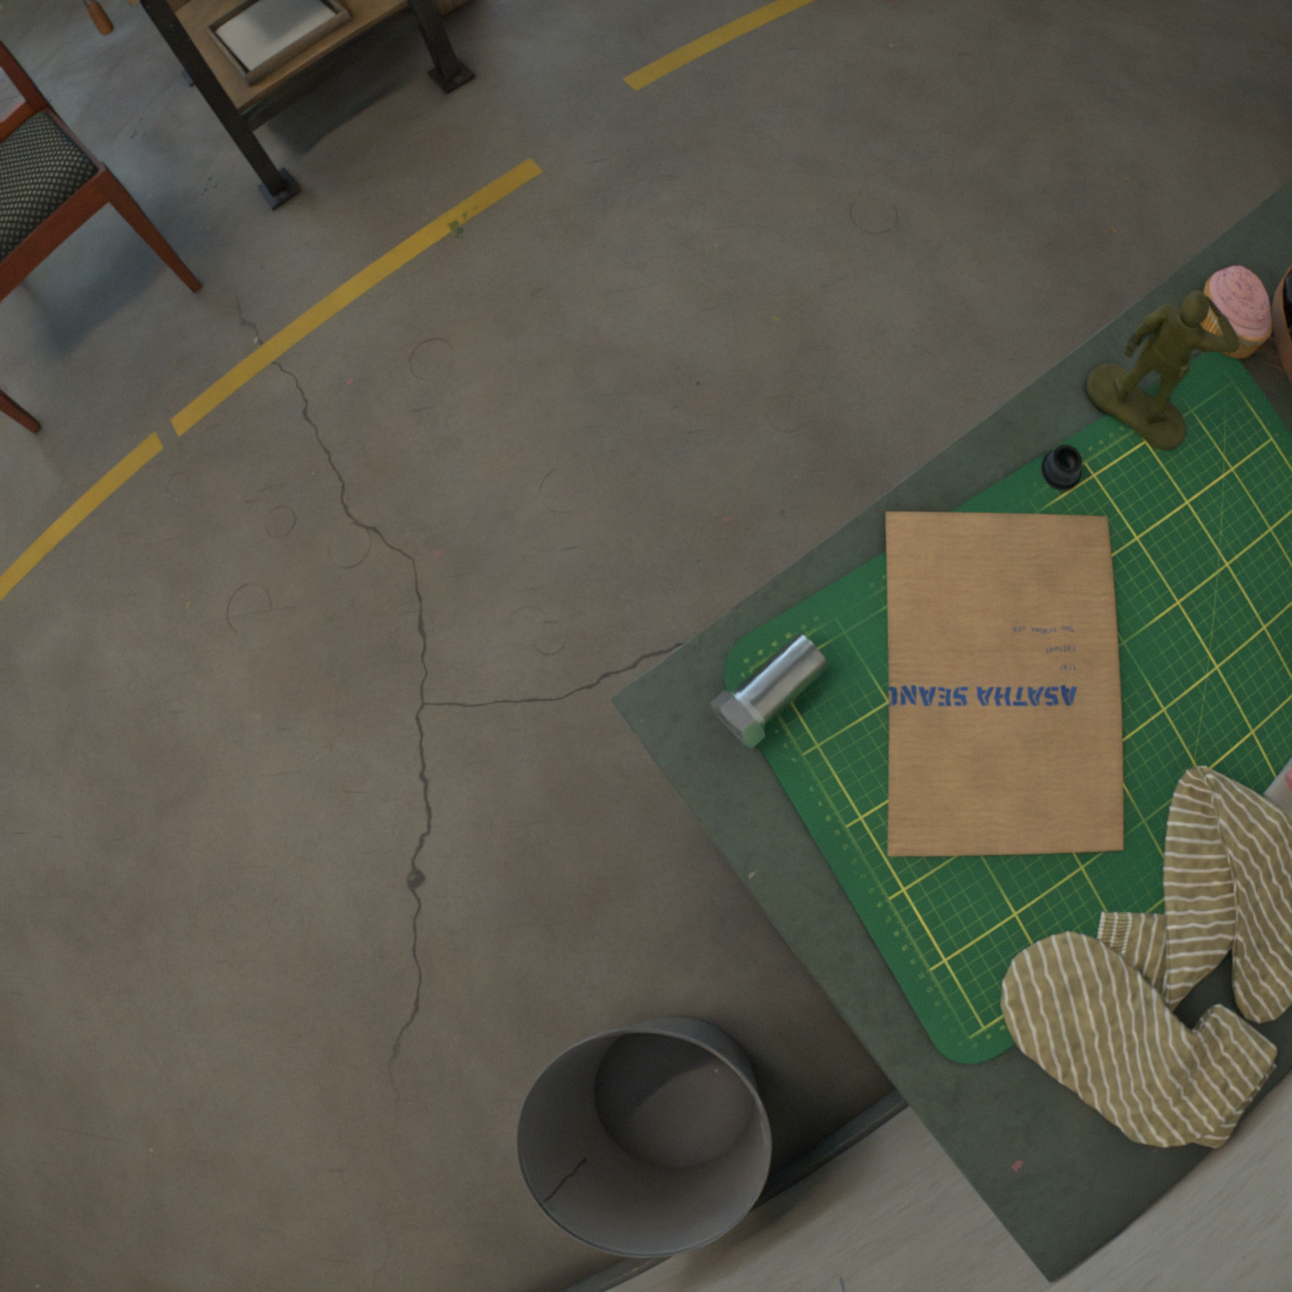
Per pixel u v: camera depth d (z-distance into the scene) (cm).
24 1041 154.9
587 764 155.1
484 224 182.6
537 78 191.2
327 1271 138.5
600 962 147.4
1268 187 164.9
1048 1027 54.6
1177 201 166.3
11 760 169.2
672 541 162.0
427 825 155.9
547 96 189.4
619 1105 141.1
